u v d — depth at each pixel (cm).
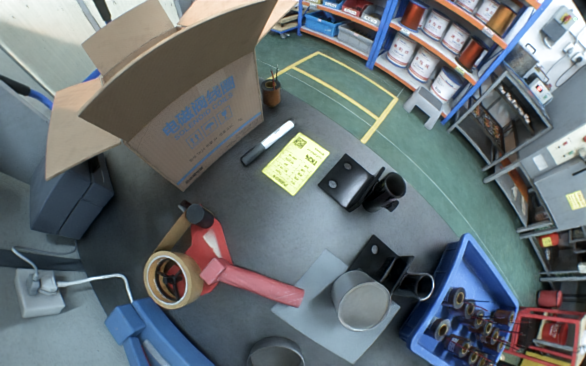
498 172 96.1
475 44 64.3
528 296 66.7
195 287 25.0
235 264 29.9
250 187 34.4
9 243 10.7
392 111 140.1
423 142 129.7
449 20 75.8
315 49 171.5
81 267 28.2
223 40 14.9
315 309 27.1
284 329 26.0
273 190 34.2
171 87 16.1
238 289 28.5
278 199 33.6
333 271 29.3
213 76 21.5
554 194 43.7
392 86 152.7
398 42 126.1
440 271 25.5
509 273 82.5
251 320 26.6
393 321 25.2
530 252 84.2
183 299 23.1
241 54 20.9
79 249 29.2
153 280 25.1
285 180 34.7
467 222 105.0
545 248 69.0
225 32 13.7
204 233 31.5
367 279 22.0
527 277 75.2
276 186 34.4
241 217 32.6
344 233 31.4
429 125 131.1
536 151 52.4
